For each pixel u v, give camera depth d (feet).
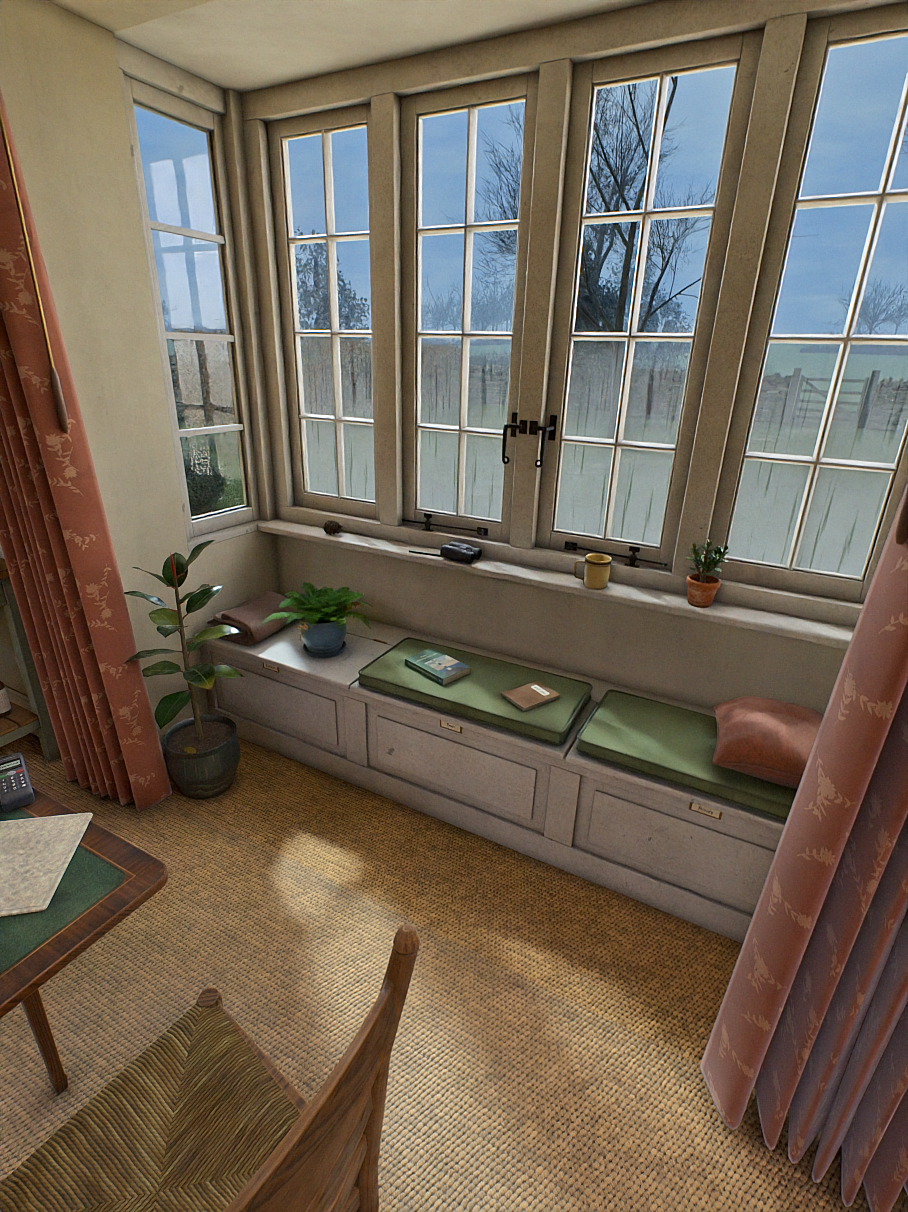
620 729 5.768
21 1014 4.762
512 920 5.675
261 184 7.147
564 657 7.170
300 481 8.524
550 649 7.226
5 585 6.771
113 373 6.283
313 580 8.726
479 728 6.061
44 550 5.785
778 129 4.799
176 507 7.267
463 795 6.639
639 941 5.506
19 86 5.103
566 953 5.375
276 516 8.754
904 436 5.177
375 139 6.339
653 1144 4.081
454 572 7.526
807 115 4.802
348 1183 2.374
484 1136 4.098
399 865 6.250
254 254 7.505
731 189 5.180
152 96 6.209
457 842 6.566
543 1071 4.481
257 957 5.261
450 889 5.986
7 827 3.364
